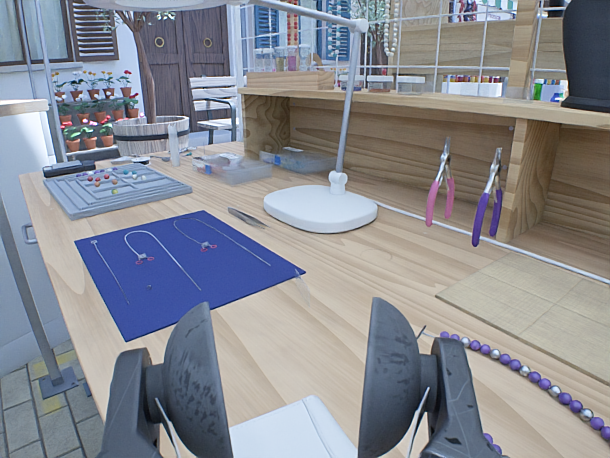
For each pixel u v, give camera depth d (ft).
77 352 1.118
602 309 1.289
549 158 1.930
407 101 2.021
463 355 0.283
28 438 3.450
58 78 12.207
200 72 15.778
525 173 1.759
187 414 0.251
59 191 2.629
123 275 1.541
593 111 1.471
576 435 0.836
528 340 1.149
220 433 0.247
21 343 4.351
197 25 15.079
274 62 17.464
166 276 1.538
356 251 1.777
